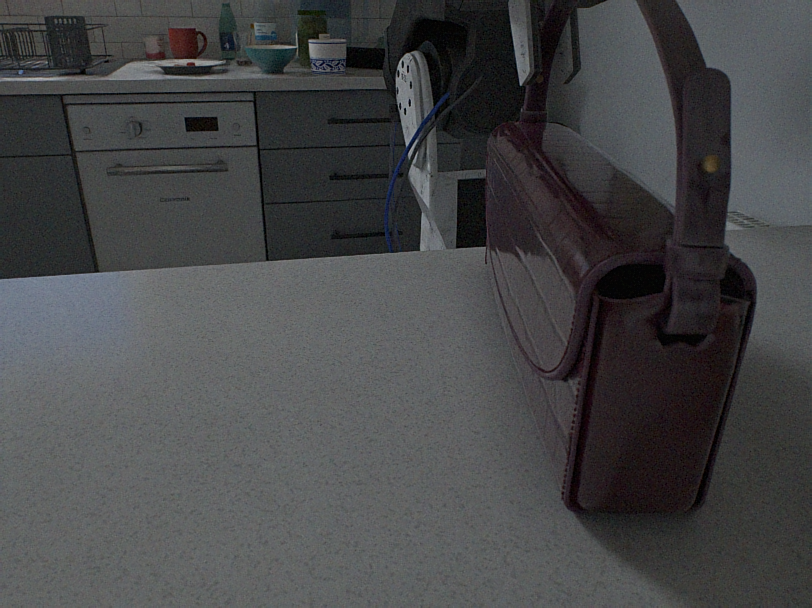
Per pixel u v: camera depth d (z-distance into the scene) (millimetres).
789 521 256
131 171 1607
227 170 1659
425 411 321
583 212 254
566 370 241
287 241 1824
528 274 303
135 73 1672
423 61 794
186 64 1790
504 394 335
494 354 373
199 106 1632
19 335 386
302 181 1764
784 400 334
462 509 259
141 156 1655
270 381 344
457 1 426
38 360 360
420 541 244
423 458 288
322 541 243
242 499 263
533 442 299
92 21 2012
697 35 1390
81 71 1640
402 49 885
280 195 1766
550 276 261
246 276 472
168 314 414
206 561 234
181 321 406
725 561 237
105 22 2021
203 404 324
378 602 219
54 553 236
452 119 810
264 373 351
